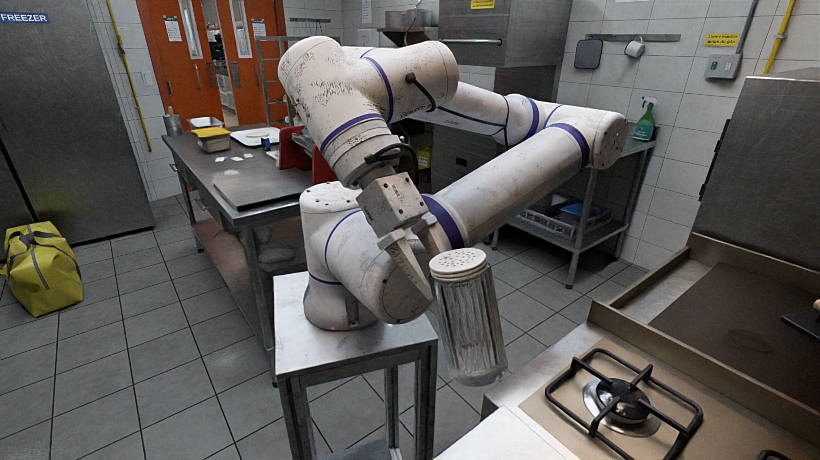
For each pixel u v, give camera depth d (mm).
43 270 2262
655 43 2408
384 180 508
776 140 1097
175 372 1938
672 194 2554
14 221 2790
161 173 3940
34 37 2534
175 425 1674
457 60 2794
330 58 515
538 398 767
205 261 2895
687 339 919
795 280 1112
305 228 792
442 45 597
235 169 1954
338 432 1646
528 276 2727
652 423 714
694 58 2274
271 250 2409
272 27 4460
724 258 1235
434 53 583
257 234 2670
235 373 1933
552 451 627
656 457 659
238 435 1633
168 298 2485
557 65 2878
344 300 831
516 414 735
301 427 815
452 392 1834
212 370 1950
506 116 915
